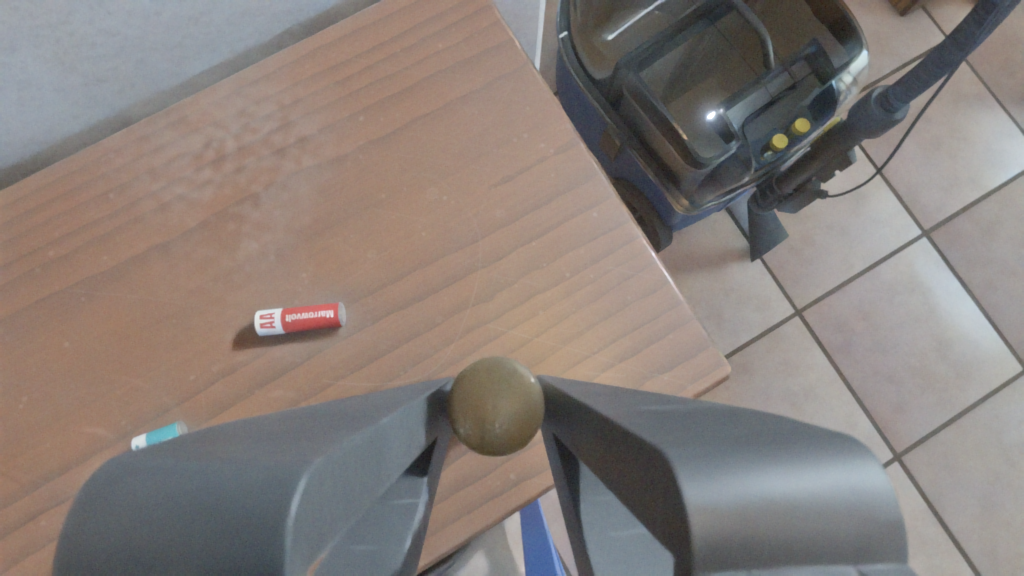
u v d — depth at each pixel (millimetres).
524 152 358
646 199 1020
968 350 1147
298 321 321
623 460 65
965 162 1223
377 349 333
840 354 1141
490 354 334
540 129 361
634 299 341
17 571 307
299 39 390
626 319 339
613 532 88
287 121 359
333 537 56
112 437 321
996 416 1123
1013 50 1276
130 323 333
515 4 486
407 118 360
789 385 1128
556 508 1077
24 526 312
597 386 99
